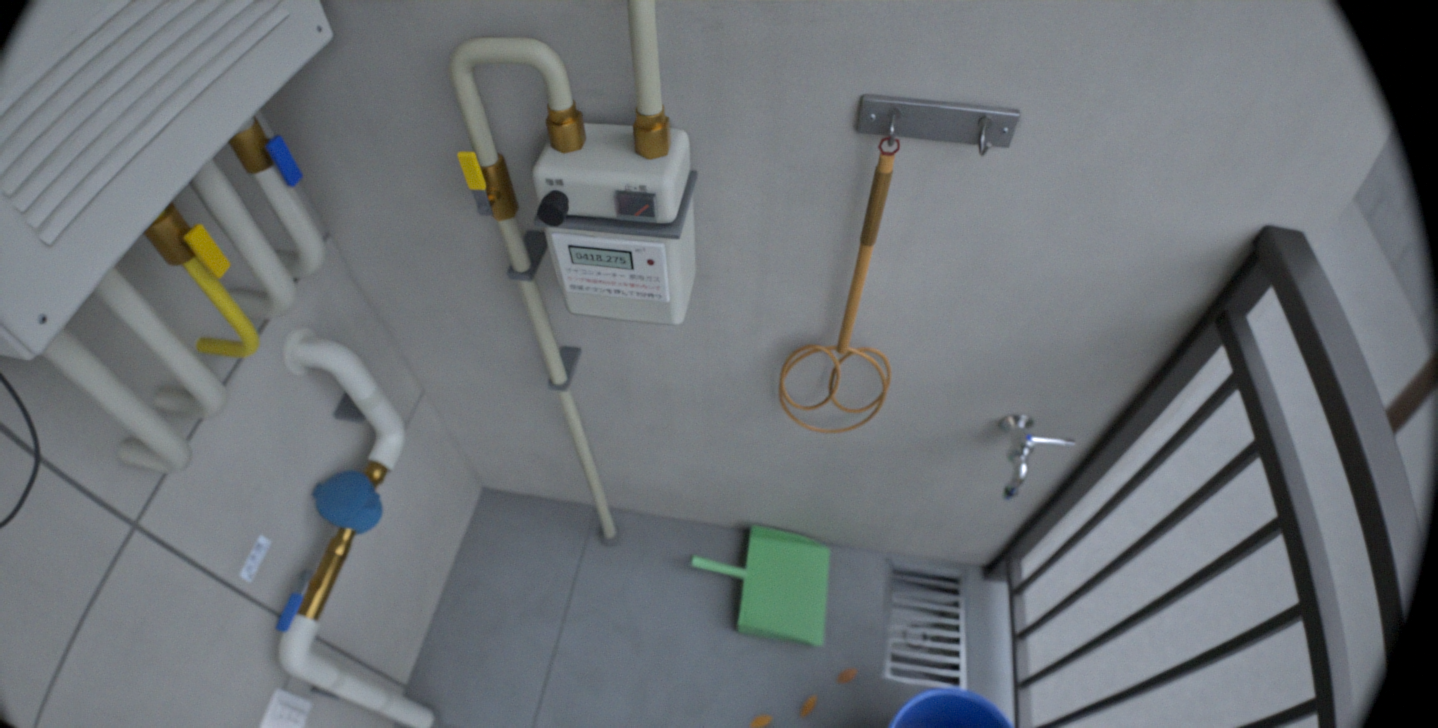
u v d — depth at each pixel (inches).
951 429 46.24
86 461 26.83
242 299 33.83
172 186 20.40
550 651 60.36
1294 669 73.05
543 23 27.92
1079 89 25.54
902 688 56.94
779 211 33.86
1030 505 52.53
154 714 31.23
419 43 29.66
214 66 21.08
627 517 68.02
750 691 57.53
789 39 26.58
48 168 15.87
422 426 56.90
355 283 45.38
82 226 17.38
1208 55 22.99
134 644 29.96
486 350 49.36
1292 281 25.98
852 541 64.16
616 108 30.78
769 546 65.29
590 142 29.34
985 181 30.05
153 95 18.94
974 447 47.47
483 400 55.56
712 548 65.60
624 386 49.74
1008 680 56.66
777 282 37.96
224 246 33.54
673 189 28.08
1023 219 31.26
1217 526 85.64
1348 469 21.48
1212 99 24.32
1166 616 79.06
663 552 65.59
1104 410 41.33
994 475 49.96
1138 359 37.07
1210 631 77.33
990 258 33.59
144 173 19.23
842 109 28.66
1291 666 73.33
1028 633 52.68
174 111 19.72
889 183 29.55
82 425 26.48
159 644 31.58
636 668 59.15
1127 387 39.16
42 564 24.74
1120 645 77.49
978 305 36.38
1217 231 29.14
